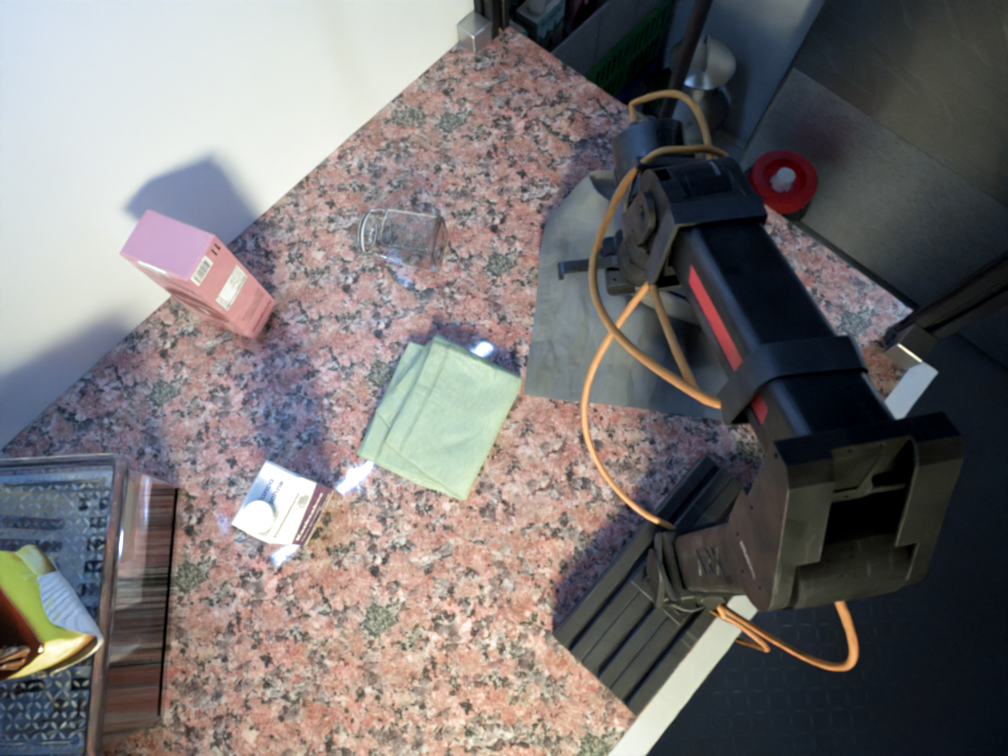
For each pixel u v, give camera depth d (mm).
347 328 841
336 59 804
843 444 287
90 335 797
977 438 1546
